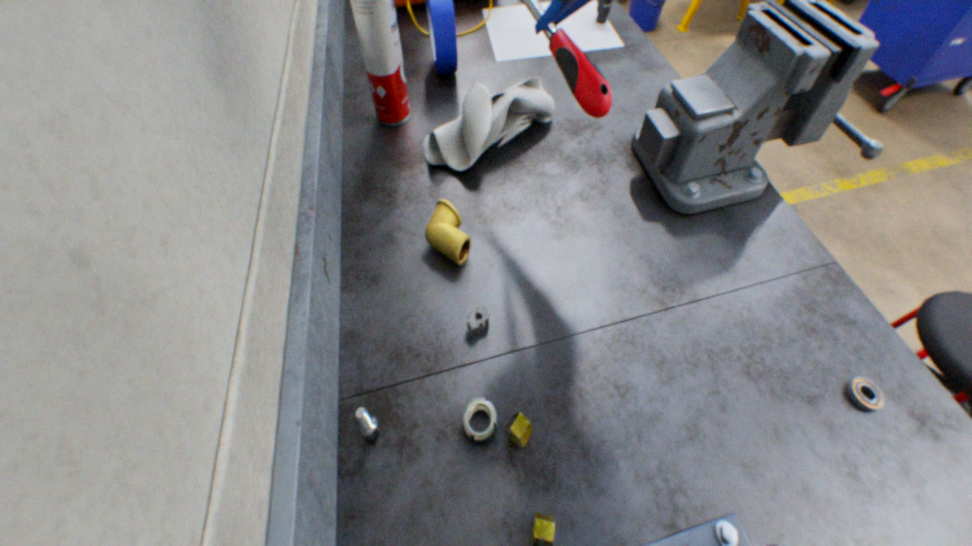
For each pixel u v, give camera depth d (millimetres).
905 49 2050
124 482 164
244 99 338
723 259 502
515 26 848
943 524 343
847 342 438
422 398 410
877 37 2163
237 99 325
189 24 269
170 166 225
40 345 139
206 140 268
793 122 550
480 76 743
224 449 238
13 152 140
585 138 638
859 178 1939
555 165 604
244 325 284
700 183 548
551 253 511
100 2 191
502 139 631
